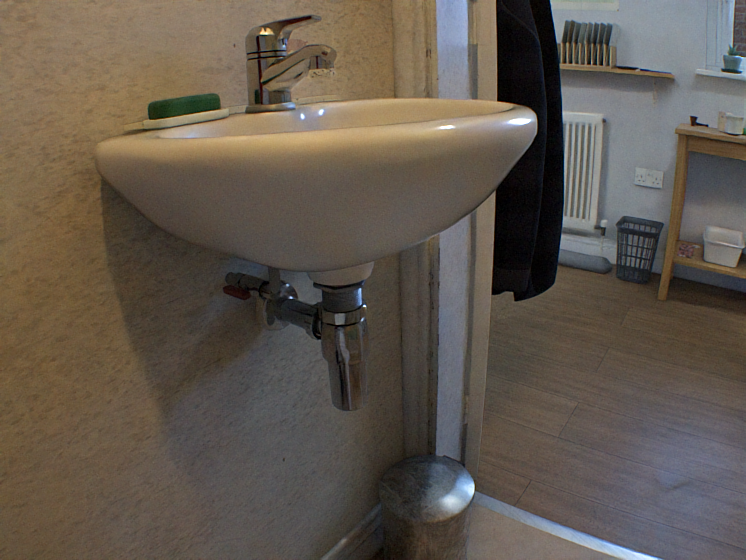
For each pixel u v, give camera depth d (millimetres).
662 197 2230
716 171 2021
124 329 480
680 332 1794
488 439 1337
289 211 317
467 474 895
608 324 1896
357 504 927
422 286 862
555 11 2222
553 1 2207
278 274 534
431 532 811
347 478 878
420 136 309
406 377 950
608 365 1630
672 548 913
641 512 1029
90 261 436
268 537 729
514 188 1075
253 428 662
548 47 1030
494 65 830
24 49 336
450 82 757
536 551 973
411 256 851
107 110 417
